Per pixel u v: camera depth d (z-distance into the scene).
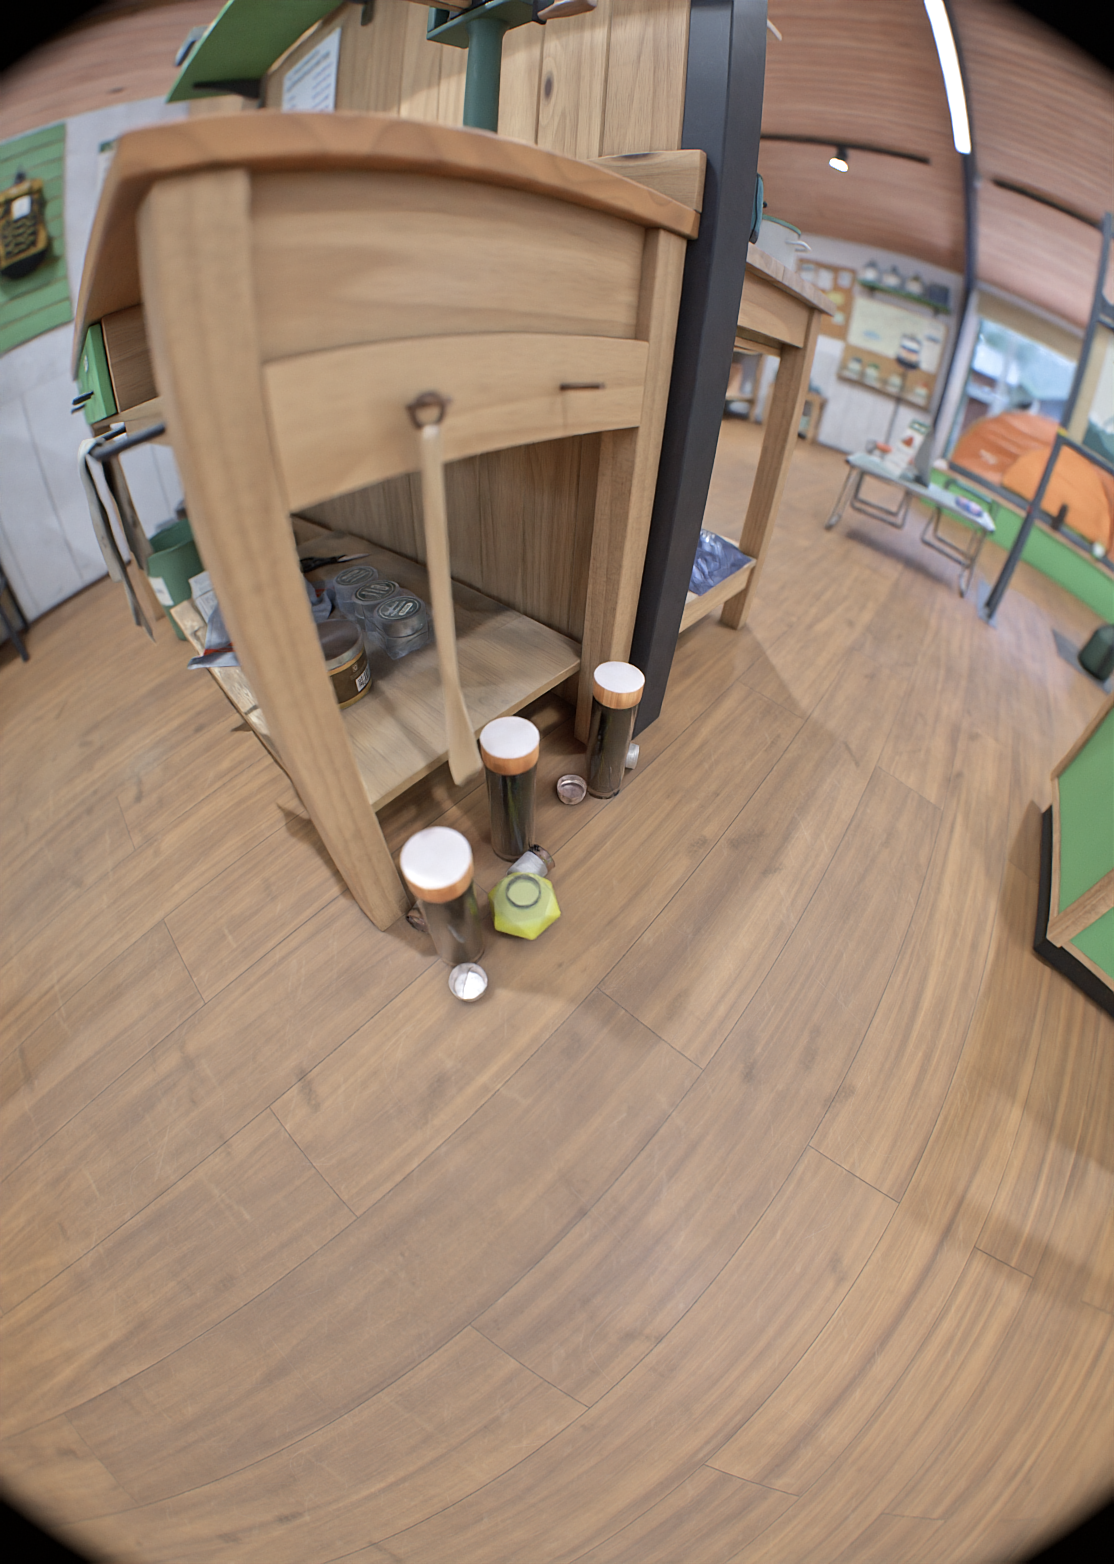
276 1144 0.495
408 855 0.524
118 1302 0.268
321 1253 0.410
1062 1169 0.407
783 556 1.689
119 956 0.623
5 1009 0.501
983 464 2.547
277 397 0.239
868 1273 0.388
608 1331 0.373
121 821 0.795
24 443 0.921
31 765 0.871
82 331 0.292
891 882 0.799
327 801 0.493
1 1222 0.256
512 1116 0.558
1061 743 1.129
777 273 0.482
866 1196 0.465
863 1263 0.399
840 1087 0.574
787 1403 0.272
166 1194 0.409
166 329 0.154
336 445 0.295
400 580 1.030
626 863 0.813
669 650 0.893
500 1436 0.262
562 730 1.002
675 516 0.651
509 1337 0.365
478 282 0.289
